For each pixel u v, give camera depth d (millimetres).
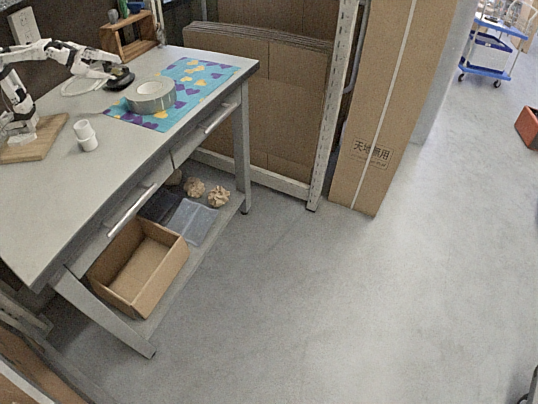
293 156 1526
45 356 926
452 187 1698
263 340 1133
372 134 1217
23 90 605
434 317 1173
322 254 1400
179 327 1158
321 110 1255
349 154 1342
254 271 1340
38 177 606
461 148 1961
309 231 1486
